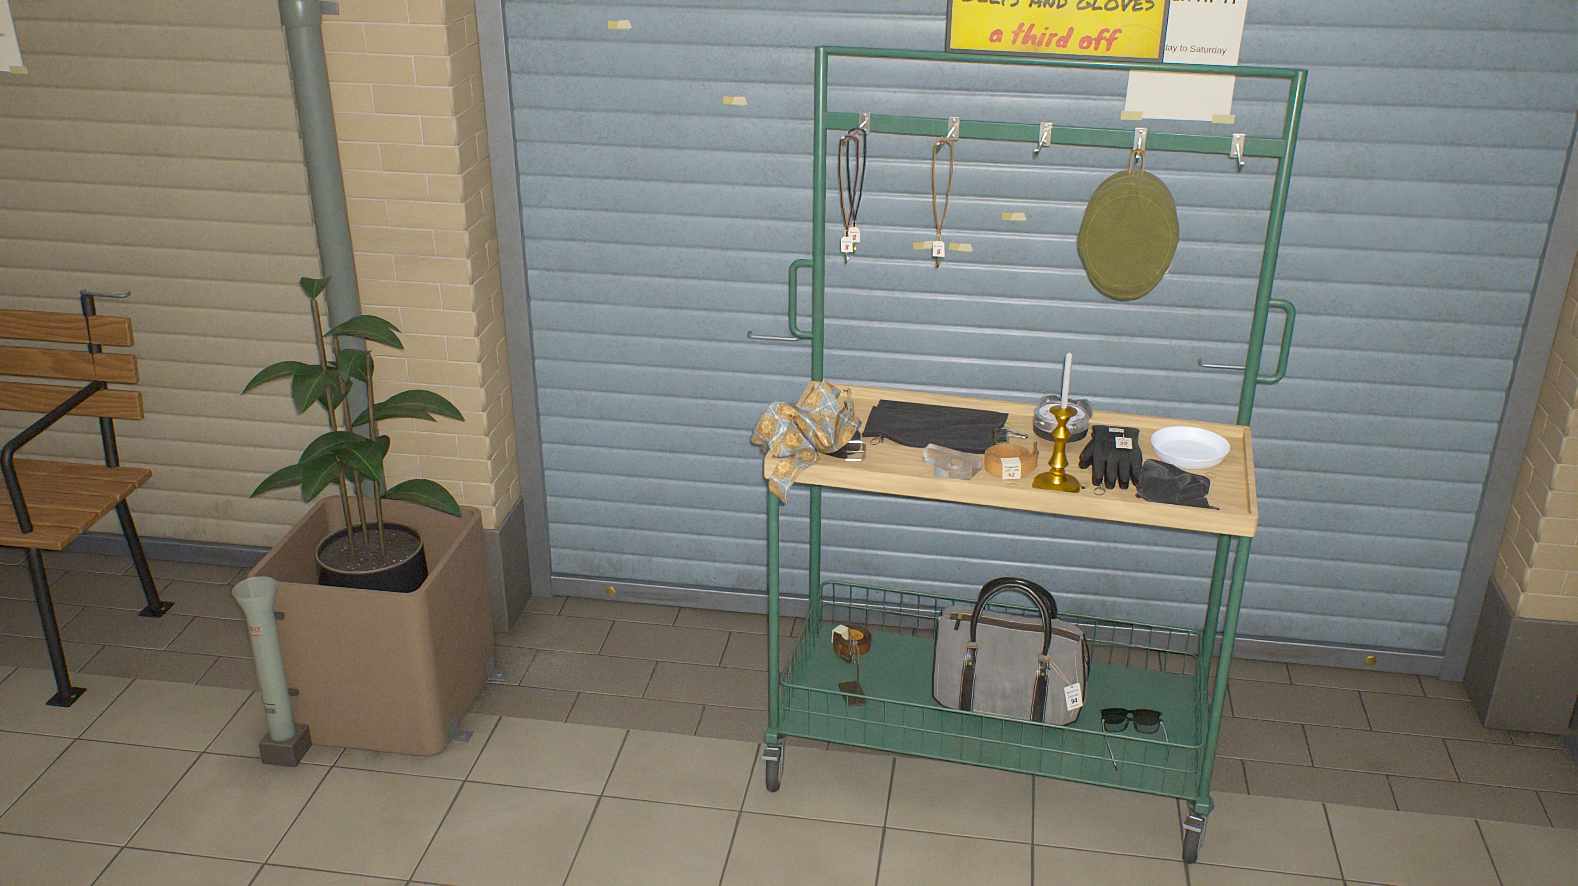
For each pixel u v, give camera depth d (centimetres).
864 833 293.8
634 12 305.4
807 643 328.7
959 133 273.2
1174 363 320.6
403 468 342.6
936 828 295.2
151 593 364.1
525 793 304.7
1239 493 262.9
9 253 356.6
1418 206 297.0
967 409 295.1
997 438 276.9
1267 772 311.8
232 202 340.5
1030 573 350.3
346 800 302.6
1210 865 285.9
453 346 325.7
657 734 322.8
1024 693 295.2
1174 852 289.3
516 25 310.6
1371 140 293.0
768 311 330.9
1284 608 343.4
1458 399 313.8
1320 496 329.1
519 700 334.2
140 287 354.9
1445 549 330.0
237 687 338.6
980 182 309.4
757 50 305.0
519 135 321.6
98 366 335.6
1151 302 315.3
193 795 304.1
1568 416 292.2
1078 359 323.8
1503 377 310.0
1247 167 299.1
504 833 293.6
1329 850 290.0
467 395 330.8
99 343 333.6
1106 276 261.7
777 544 280.5
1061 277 315.9
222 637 357.4
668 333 337.4
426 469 341.7
